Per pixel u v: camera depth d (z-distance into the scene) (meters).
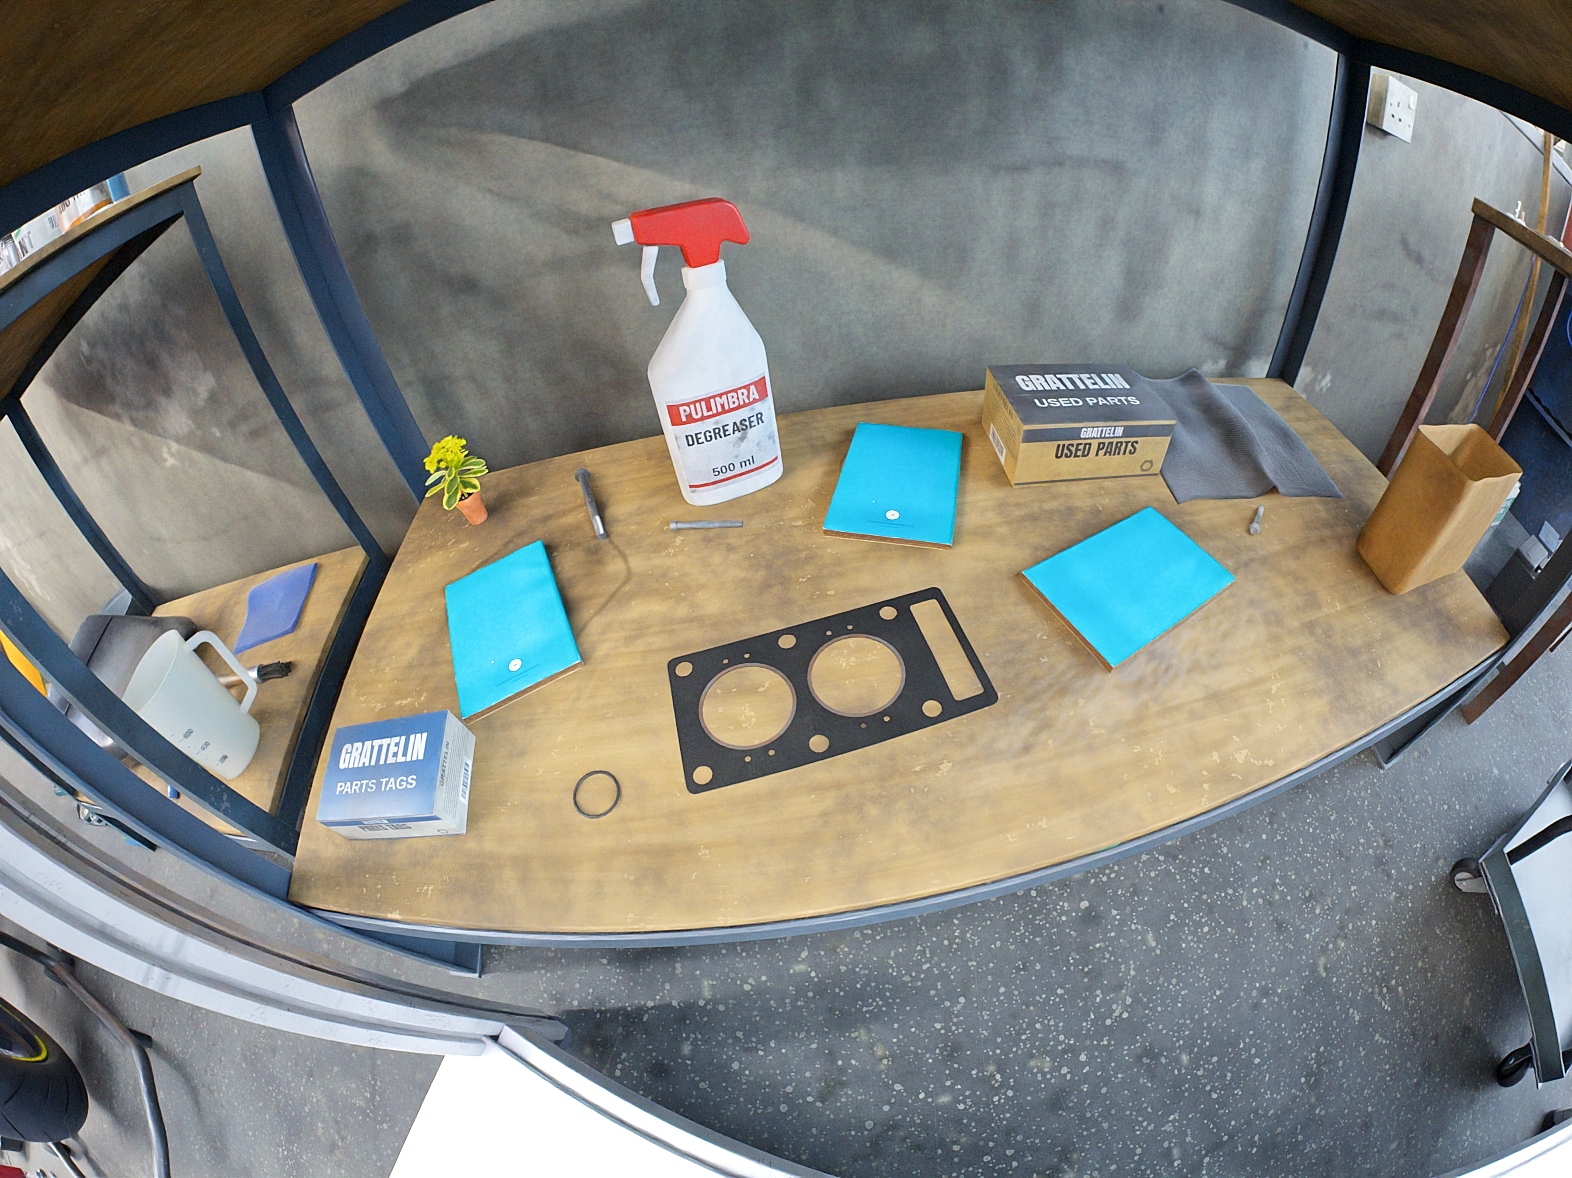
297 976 0.168
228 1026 0.334
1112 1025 0.401
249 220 0.356
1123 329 0.661
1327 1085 0.282
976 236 0.562
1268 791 0.312
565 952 0.489
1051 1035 0.406
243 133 0.283
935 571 0.459
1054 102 0.448
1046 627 0.412
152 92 0.100
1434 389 0.527
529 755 0.370
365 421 0.587
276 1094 0.294
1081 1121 0.340
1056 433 0.476
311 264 0.382
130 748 0.231
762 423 0.496
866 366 0.669
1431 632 0.353
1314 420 0.586
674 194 0.490
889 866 0.308
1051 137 0.478
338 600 0.585
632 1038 0.429
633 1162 0.254
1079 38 0.392
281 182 0.310
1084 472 0.509
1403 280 0.587
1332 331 0.669
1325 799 0.504
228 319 0.369
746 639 0.427
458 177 0.421
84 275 0.214
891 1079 0.397
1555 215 0.386
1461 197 0.445
